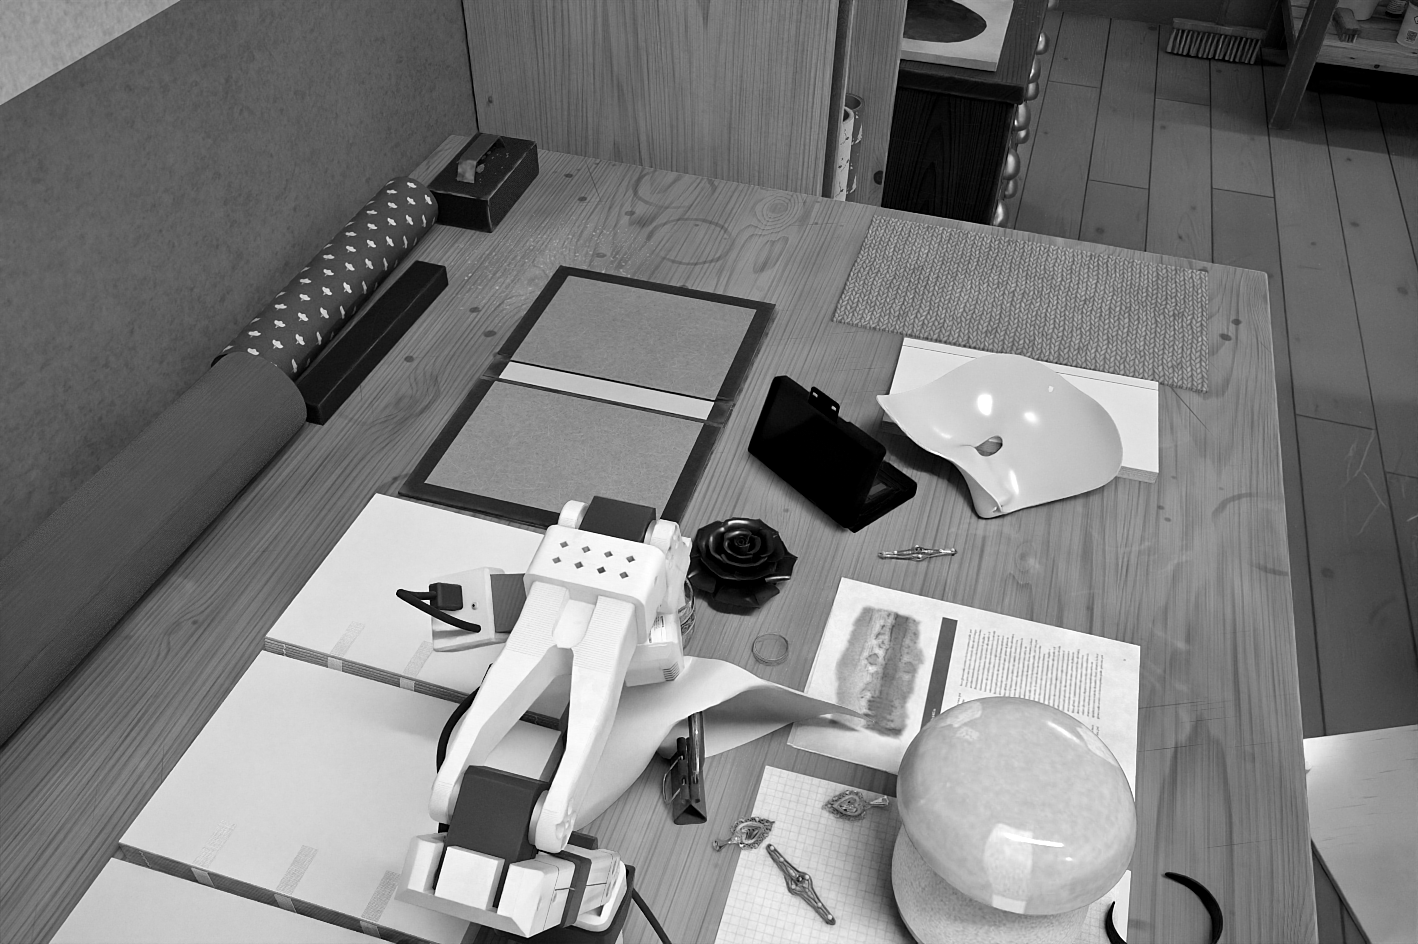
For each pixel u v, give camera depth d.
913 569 0.857
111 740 0.735
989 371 0.959
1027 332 1.073
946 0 1.943
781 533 0.881
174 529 0.808
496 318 1.076
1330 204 3.070
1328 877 1.662
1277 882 0.681
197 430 0.841
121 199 0.879
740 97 1.278
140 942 0.620
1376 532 2.175
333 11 1.083
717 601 0.830
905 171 1.903
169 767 0.722
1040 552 0.872
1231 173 3.182
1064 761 0.572
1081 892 0.547
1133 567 0.863
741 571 0.828
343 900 0.640
